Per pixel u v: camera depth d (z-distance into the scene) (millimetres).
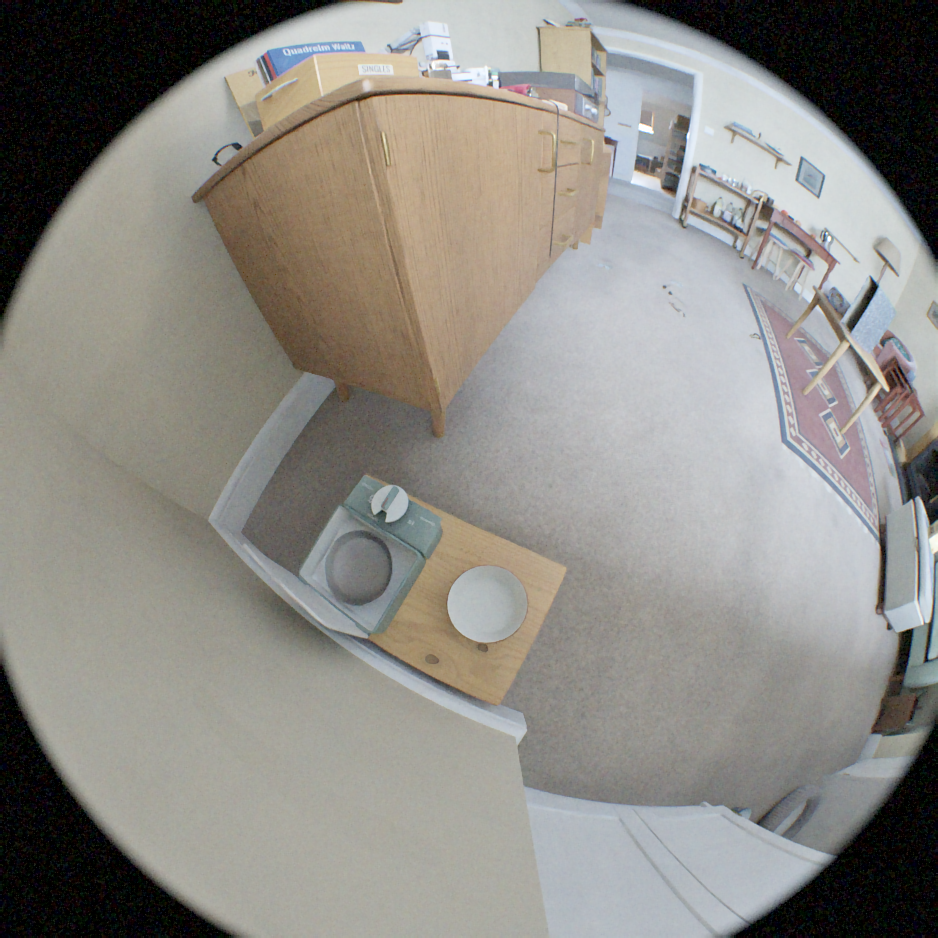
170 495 425
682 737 428
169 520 341
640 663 518
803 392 785
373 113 94
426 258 299
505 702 510
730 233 1462
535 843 207
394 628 493
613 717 477
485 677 456
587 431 727
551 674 528
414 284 309
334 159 146
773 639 479
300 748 143
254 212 214
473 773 227
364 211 214
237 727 116
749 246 1426
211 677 144
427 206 241
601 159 650
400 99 92
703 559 589
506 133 230
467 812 150
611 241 1218
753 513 619
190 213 170
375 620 490
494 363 822
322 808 92
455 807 154
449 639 484
